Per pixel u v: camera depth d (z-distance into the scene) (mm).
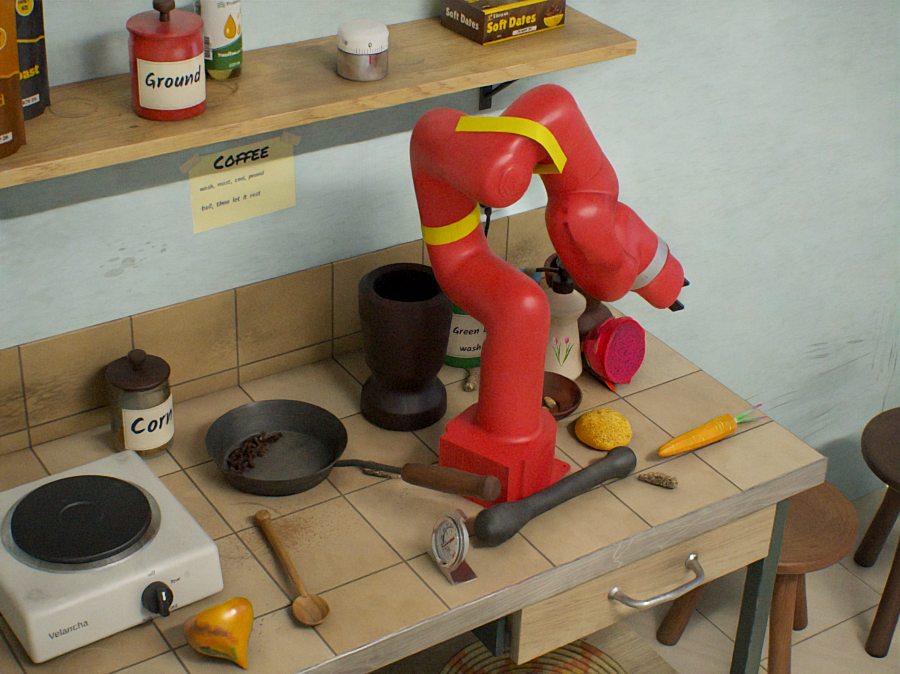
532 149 1748
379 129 2121
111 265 1980
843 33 2562
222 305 2096
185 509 1815
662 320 2628
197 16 1750
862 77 2638
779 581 2583
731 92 2476
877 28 2604
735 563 2094
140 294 2024
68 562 1712
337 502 1951
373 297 2008
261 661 1700
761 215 2651
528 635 1910
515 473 1919
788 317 2820
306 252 2144
